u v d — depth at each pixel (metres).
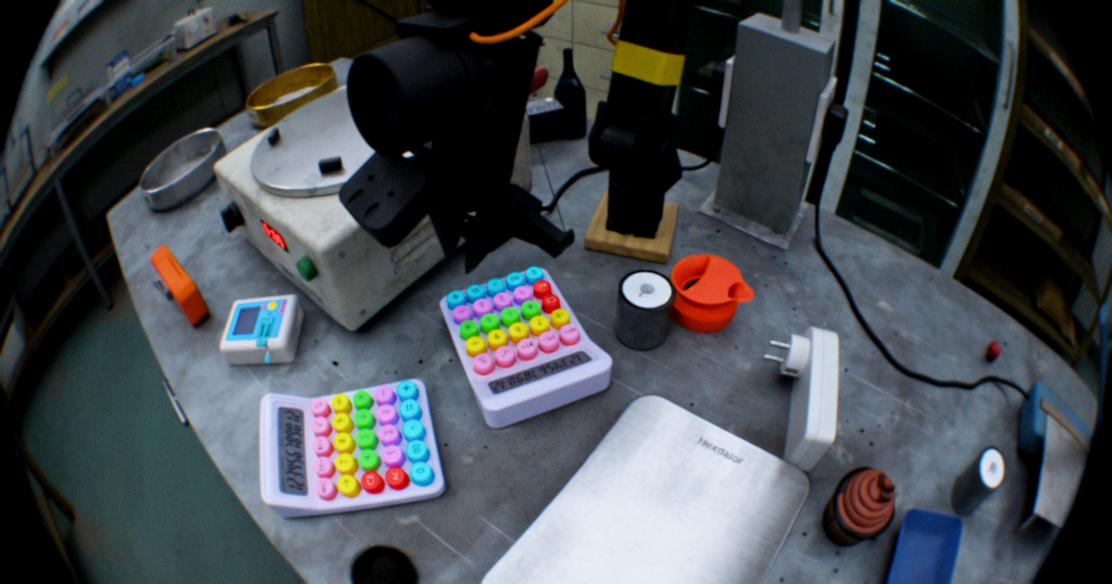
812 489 0.370
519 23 0.266
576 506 0.361
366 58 0.245
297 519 0.358
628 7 0.434
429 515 0.372
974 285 1.744
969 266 1.574
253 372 0.466
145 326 0.506
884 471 0.370
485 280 0.555
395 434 0.400
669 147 0.485
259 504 0.363
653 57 0.438
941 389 0.422
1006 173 1.390
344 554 0.341
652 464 0.383
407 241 0.496
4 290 1.130
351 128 0.540
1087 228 1.112
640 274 0.481
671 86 0.469
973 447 0.362
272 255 0.535
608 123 0.494
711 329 0.494
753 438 0.413
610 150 0.495
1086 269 1.013
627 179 0.546
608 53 2.120
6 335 1.030
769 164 0.557
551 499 0.383
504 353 0.459
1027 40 0.796
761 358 0.473
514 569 0.325
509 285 0.522
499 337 0.472
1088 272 0.999
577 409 0.443
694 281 0.542
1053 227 1.126
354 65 0.255
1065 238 1.156
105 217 1.795
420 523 0.366
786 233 0.599
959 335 0.471
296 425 0.407
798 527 0.347
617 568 0.323
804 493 0.352
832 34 1.350
